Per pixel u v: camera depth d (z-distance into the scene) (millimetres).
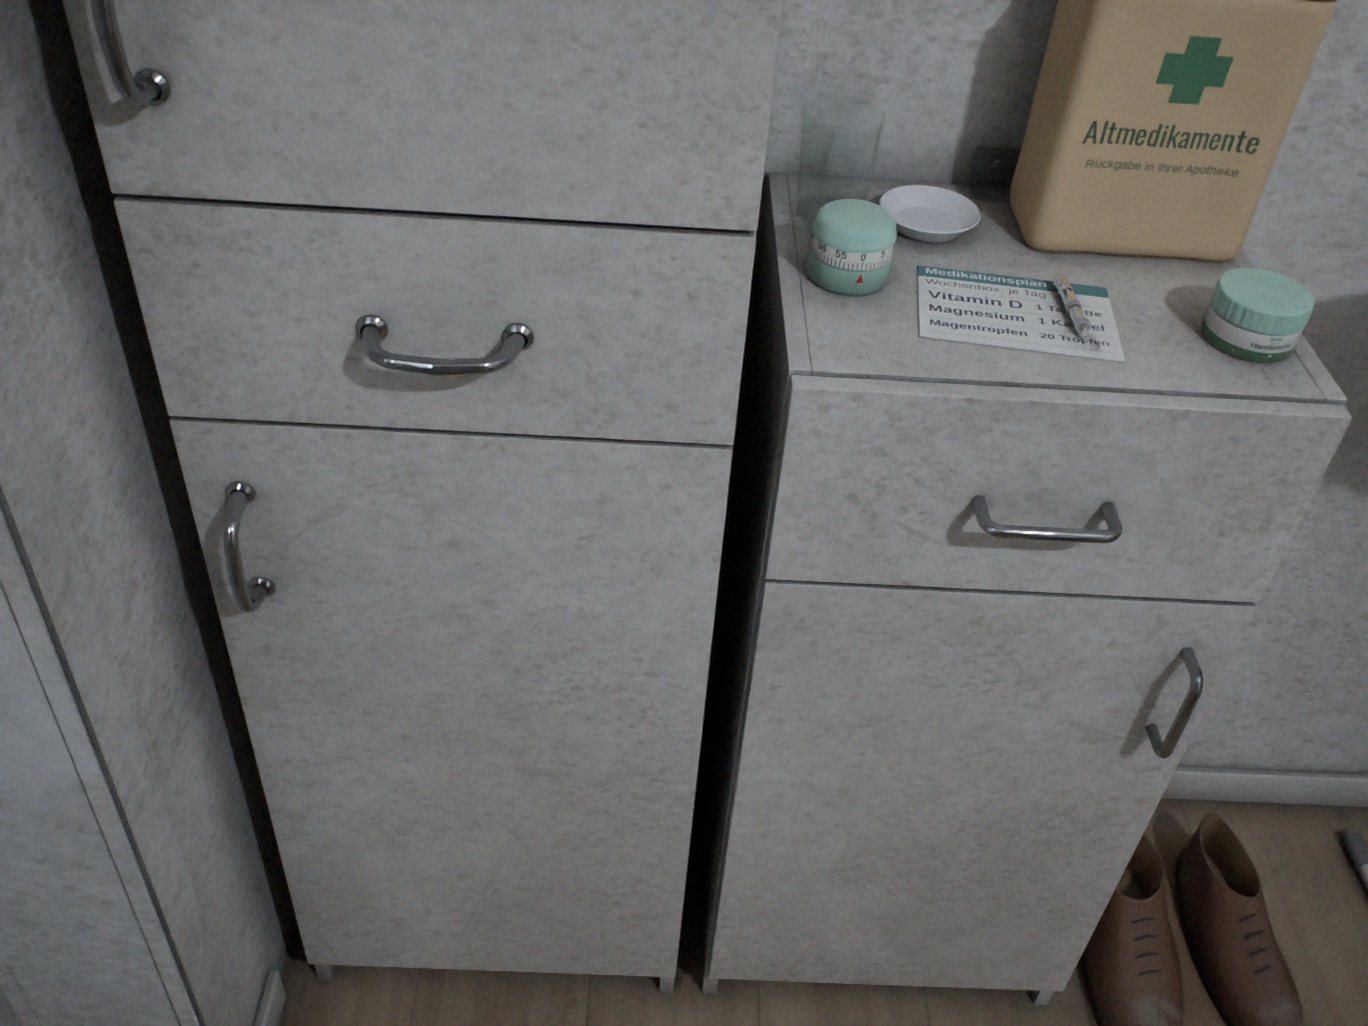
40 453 743
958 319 924
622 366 841
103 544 874
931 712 1069
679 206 764
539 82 715
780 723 1079
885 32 1020
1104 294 967
